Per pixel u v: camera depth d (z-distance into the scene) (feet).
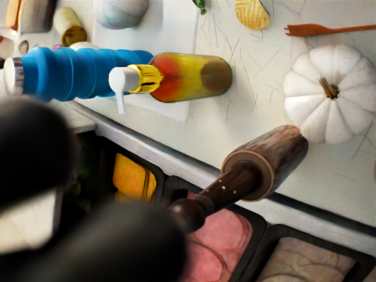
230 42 1.161
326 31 0.814
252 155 0.713
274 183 0.678
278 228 0.996
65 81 1.044
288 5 0.975
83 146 2.017
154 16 1.420
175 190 1.361
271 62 1.050
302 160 0.928
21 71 0.920
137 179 1.673
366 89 0.656
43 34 2.295
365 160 0.813
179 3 1.313
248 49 1.110
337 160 0.890
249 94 1.125
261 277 1.195
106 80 1.203
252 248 1.075
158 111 1.455
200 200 0.548
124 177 1.753
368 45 0.785
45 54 0.980
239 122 1.164
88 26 1.815
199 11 1.246
